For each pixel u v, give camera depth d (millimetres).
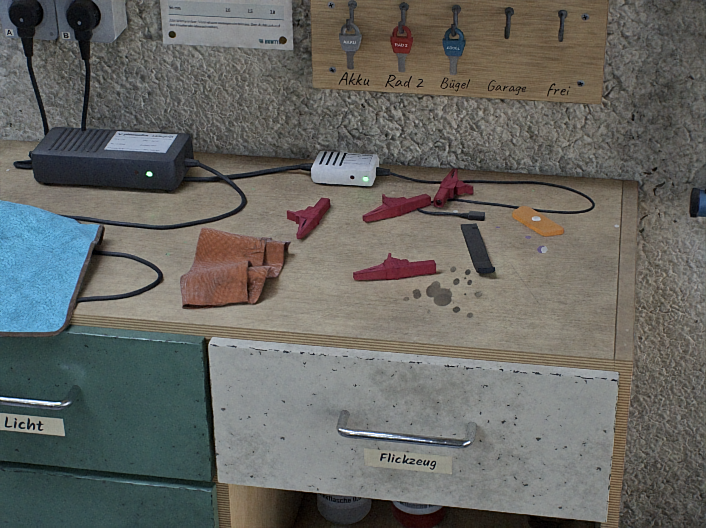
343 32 1692
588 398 1419
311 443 1505
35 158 1741
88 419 1542
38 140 1878
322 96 1779
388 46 1712
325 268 1576
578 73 1686
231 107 1809
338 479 1521
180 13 1754
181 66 1792
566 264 1576
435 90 1728
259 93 1793
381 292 1530
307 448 1509
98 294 1535
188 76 1798
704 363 1862
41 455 1578
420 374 1440
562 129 1743
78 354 1504
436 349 1443
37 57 1823
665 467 1948
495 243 1620
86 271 1578
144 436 1540
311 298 1521
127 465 1563
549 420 1439
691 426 1911
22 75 1839
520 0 1657
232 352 1468
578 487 1471
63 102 1845
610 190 1730
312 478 1526
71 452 1568
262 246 1581
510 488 1487
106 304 1517
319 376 1463
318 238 1636
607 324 1468
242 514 1652
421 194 1728
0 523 1633
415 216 1679
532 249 1607
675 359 1866
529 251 1603
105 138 1763
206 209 1702
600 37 1661
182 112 1824
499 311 1493
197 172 1789
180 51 1783
